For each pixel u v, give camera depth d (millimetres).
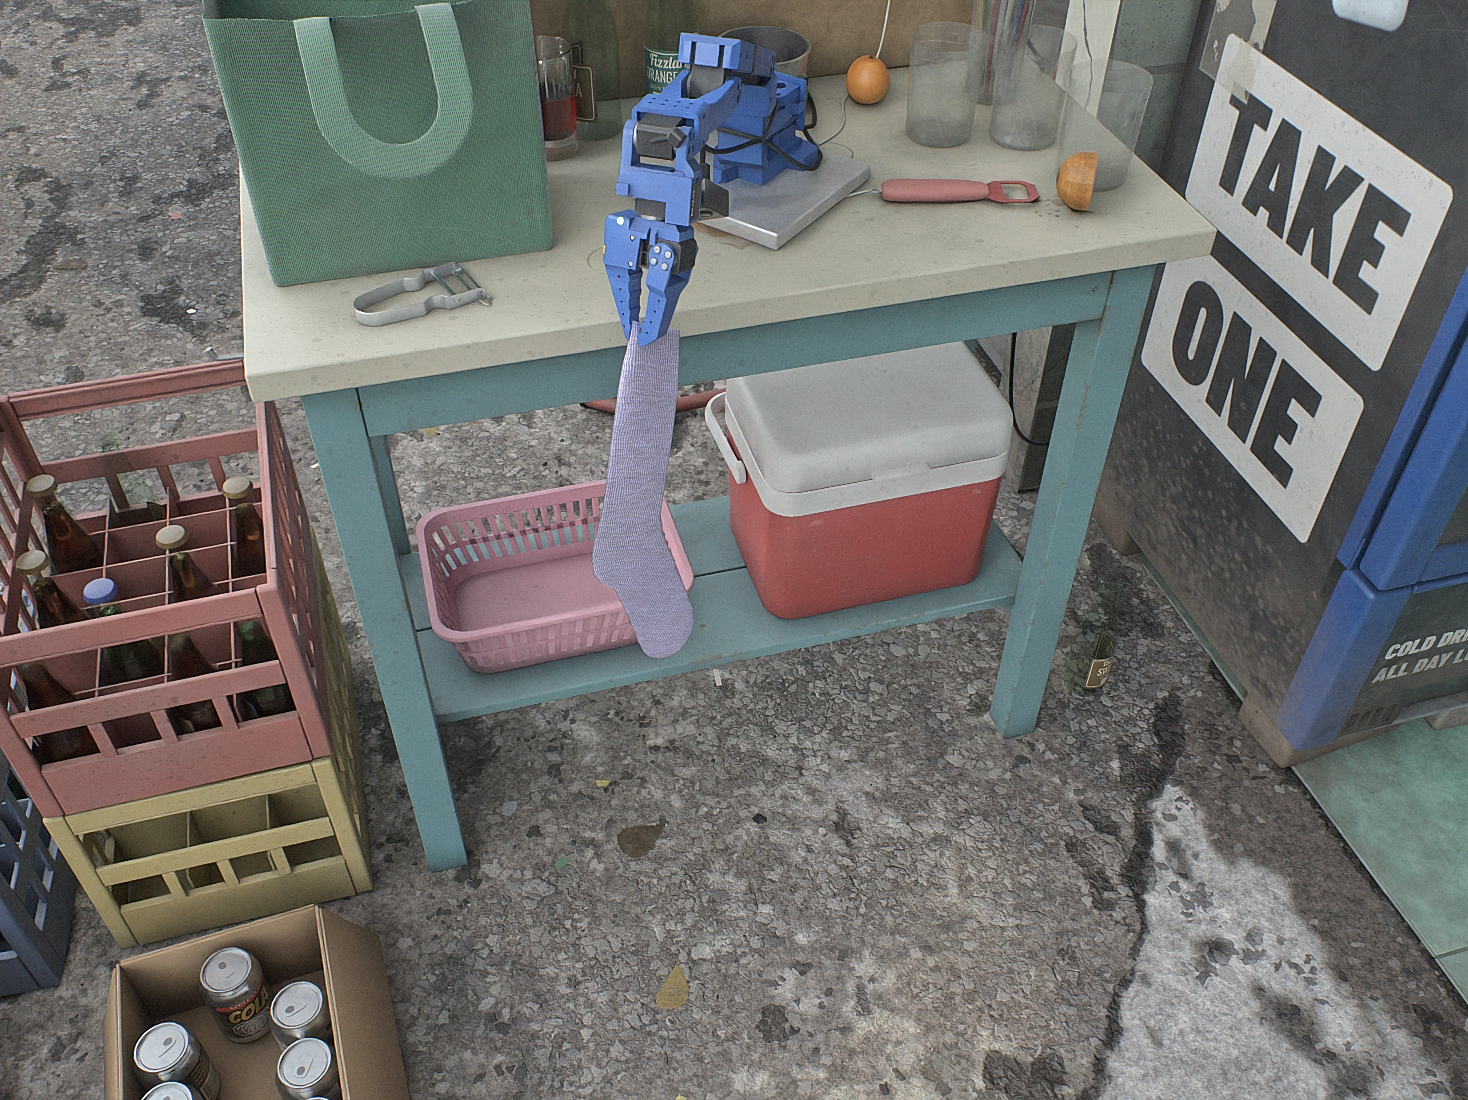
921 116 1433
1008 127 1415
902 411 1521
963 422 1507
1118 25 1661
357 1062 1355
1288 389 1584
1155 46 1695
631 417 1091
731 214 1235
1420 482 1403
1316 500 1572
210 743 1370
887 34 1492
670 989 1534
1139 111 1756
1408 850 1688
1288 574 1652
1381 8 1328
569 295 1162
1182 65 1729
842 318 1245
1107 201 1297
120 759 1347
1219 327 1696
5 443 1487
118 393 1514
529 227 1196
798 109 1277
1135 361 1910
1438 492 1398
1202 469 1794
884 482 1516
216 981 1412
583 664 1589
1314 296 1507
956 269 1203
